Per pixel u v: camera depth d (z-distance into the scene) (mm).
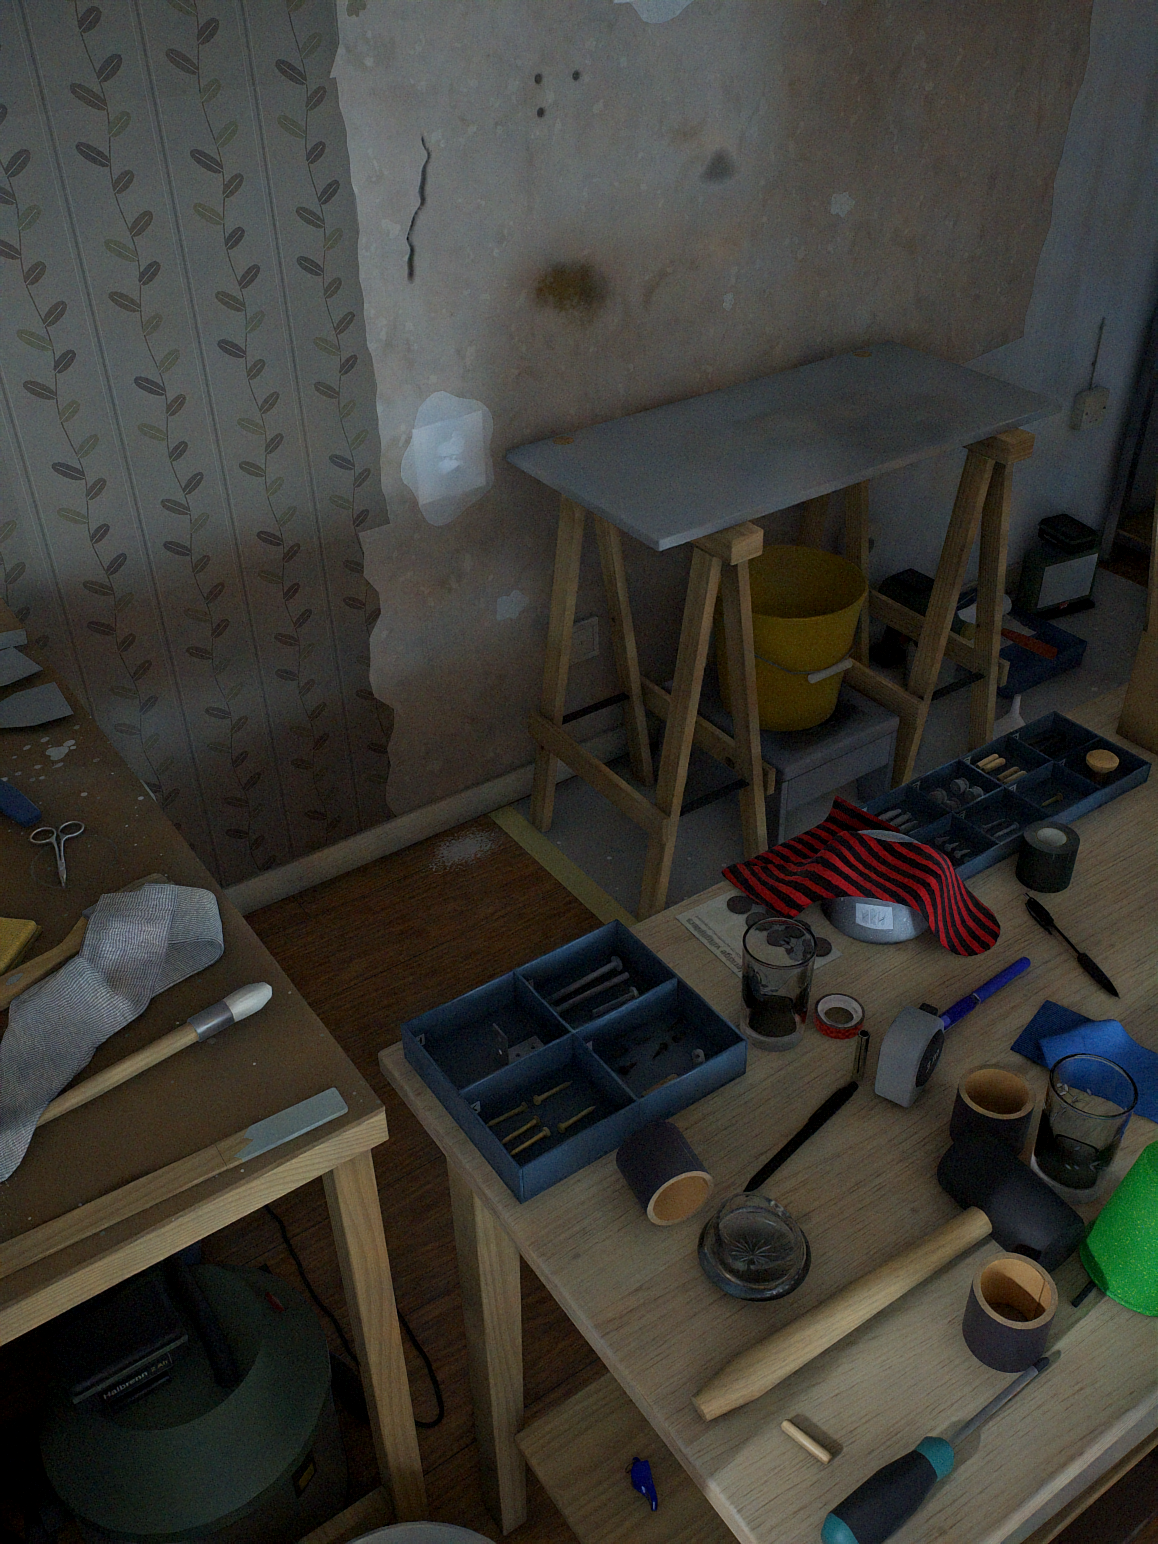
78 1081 1116
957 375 2409
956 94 2458
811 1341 905
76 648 1991
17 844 1368
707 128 2190
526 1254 1002
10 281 1710
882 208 2485
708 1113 1090
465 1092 1064
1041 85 2568
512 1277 1292
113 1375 1303
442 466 2203
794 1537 829
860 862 1258
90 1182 1035
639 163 2148
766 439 2194
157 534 1979
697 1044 1144
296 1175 1067
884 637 3011
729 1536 1333
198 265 1832
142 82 1690
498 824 2599
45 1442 1383
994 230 2681
